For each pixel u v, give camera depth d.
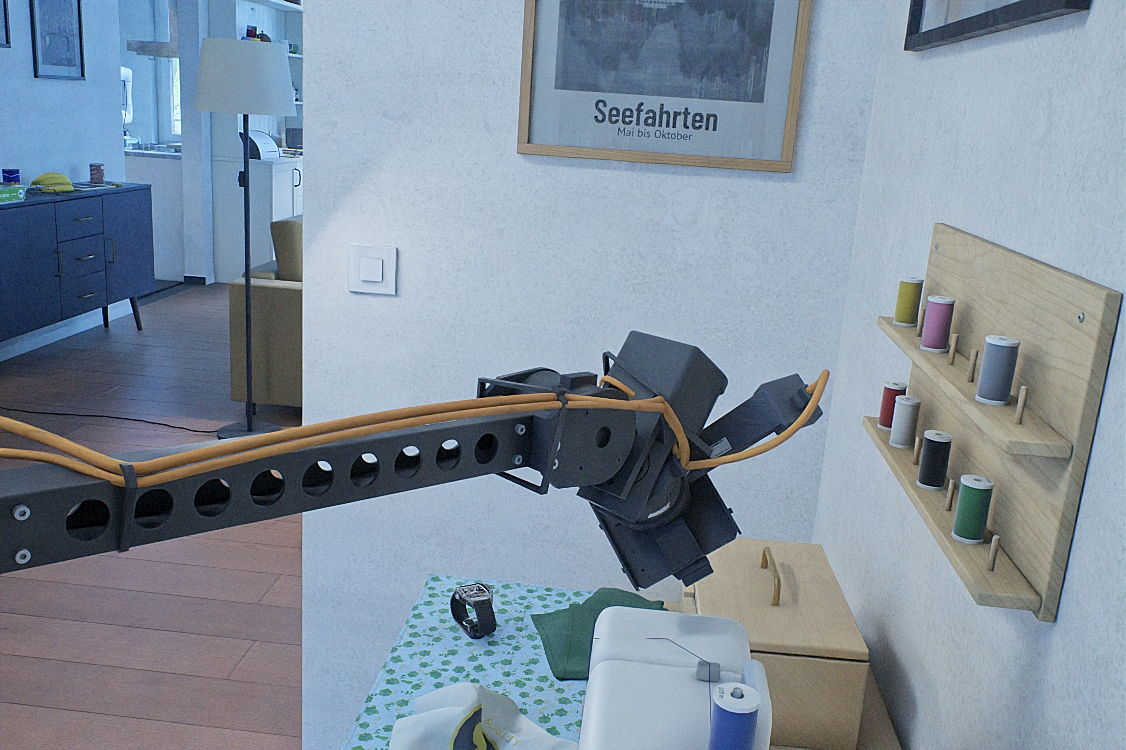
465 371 1.852
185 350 5.502
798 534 1.867
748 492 1.856
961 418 1.021
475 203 1.774
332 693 2.045
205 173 7.165
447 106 1.738
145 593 2.875
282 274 4.416
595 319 1.805
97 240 5.229
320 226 1.811
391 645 2.006
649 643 0.749
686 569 0.757
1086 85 0.822
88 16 5.564
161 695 2.404
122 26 10.001
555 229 1.772
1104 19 0.799
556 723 1.130
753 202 1.728
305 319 1.857
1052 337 0.811
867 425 1.222
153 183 7.225
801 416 0.639
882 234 1.511
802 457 1.830
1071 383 0.767
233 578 2.997
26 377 4.824
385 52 1.726
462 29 1.704
